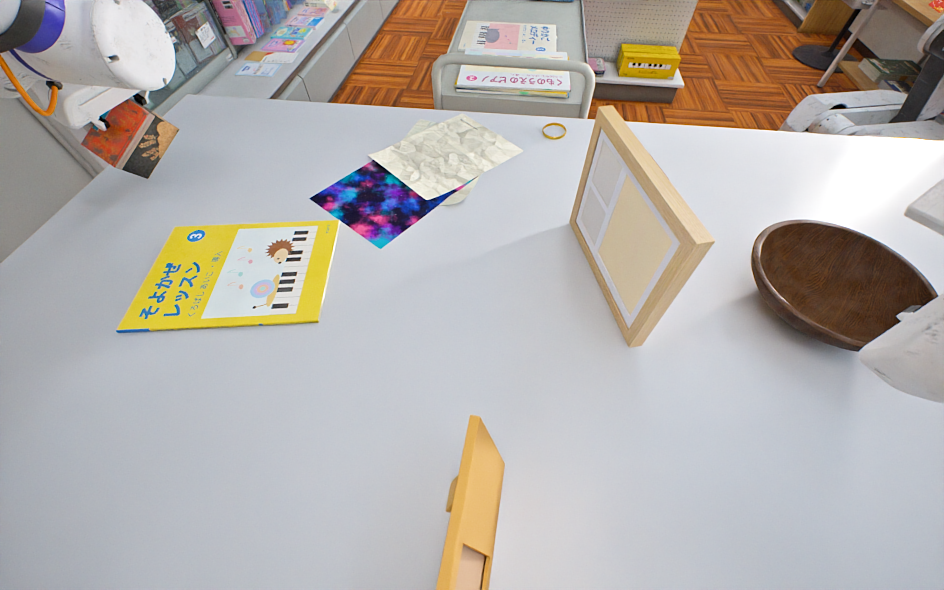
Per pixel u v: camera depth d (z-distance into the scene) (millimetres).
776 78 2928
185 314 611
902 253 709
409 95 2743
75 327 606
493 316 623
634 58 2534
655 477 484
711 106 2681
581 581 422
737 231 740
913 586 421
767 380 561
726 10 3736
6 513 456
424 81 2865
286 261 677
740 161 871
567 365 573
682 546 441
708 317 624
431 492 472
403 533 447
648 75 2607
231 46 2189
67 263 682
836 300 632
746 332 608
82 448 499
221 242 703
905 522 456
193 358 576
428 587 418
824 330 528
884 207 783
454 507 319
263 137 915
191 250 691
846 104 1939
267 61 2212
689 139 921
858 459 498
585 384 555
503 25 1310
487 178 830
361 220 750
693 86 2847
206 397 541
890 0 2342
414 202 781
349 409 532
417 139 909
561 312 628
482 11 1398
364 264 685
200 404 535
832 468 491
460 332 605
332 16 2623
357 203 779
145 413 527
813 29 3399
